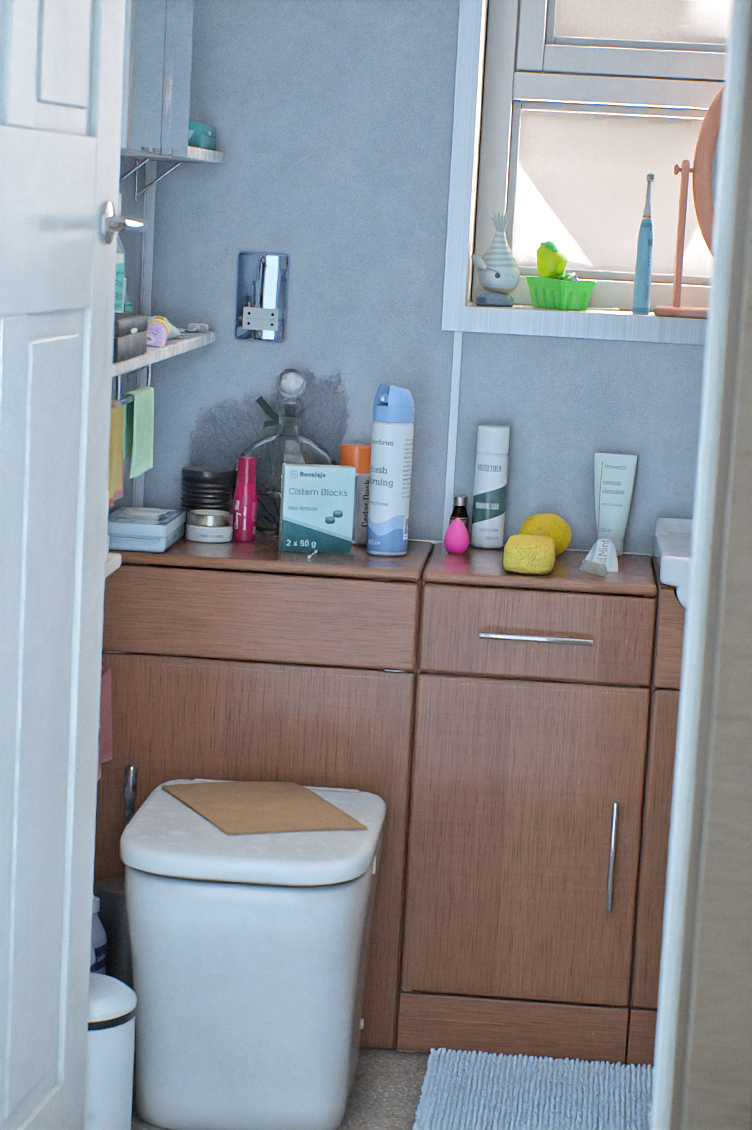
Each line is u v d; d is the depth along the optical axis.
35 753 2.922
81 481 3.029
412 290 4.131
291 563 3.853
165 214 4.145
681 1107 2.262
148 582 3.871
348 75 4.091
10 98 2.638
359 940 3.538
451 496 4.171
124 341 3.267
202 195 4.136
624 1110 3.701
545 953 3.904
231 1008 3.481
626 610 3.820
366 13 4.075
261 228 4.136
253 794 3.727
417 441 4.165
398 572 3.840
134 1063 3.832
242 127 4.116
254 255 4.137
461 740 3.868
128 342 3.297
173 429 4.194
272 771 3.901
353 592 3.848
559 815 3.872
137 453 3.538
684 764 2.250
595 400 4.133
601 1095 3.755
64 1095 3.145
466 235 4.110
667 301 4.329
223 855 3.400
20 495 2.777
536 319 4.120
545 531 4.015
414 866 3.901
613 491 4.112
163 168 4.135
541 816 3.874
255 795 3.722
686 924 2.238
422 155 4.100
